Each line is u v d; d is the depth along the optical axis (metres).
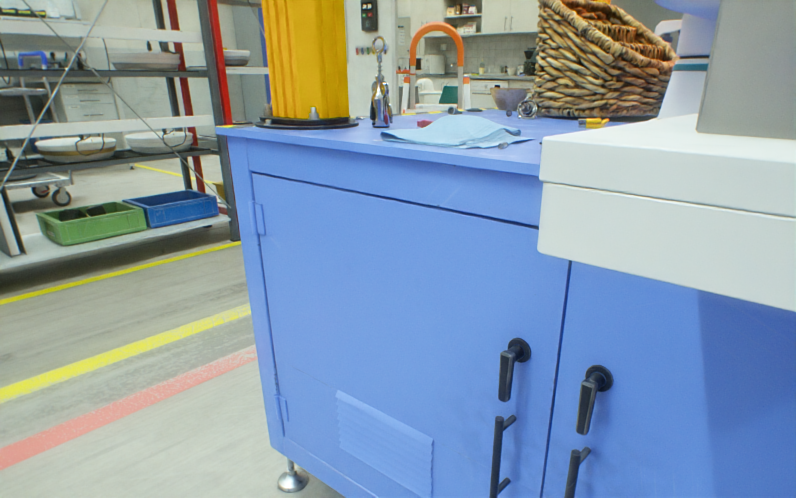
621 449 0.633
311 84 0.895
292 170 0.860
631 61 1.093
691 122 0.366
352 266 0.840
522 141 0.772
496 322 0.693
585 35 1.094
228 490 1.254
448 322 0.747
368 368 0.898
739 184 0.215
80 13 5.275
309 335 0.980
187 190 3.186
